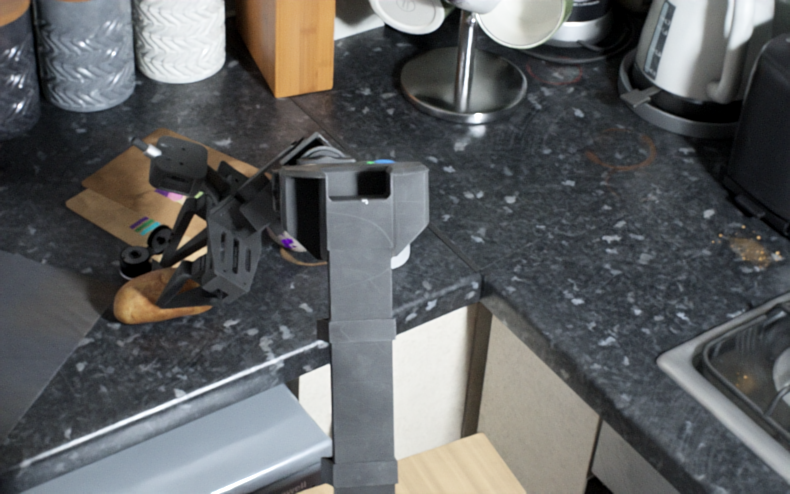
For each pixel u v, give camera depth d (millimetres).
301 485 1386
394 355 1510
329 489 1237
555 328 1424
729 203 1600
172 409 1325
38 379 1330
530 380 1510
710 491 1271
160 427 1330
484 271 1487
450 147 1657
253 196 1276
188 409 1338
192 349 1375
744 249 1537
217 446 1366
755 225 1571
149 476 1332
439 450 1279
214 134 1654
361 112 1703
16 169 1584
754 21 1635
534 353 1447
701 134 1693
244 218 1304
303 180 931
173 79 1728
